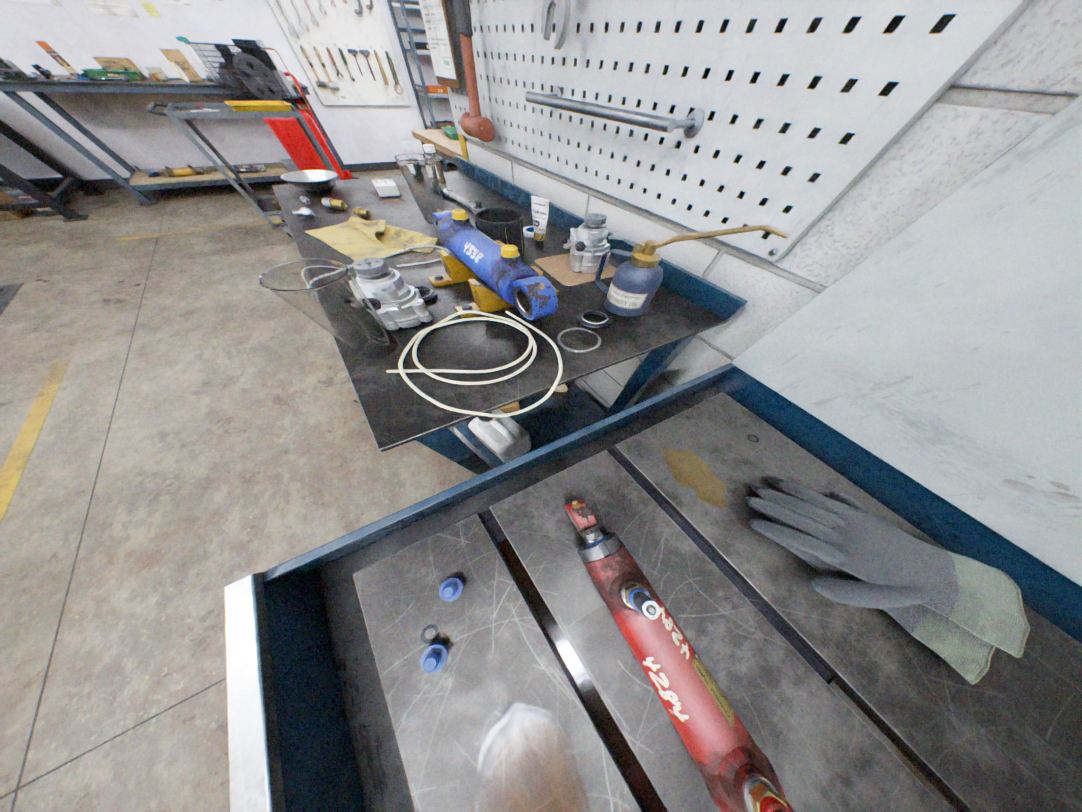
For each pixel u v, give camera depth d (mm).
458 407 339
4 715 685
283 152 3227
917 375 297
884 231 306
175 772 643
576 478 345
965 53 213
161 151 2848
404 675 231
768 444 389
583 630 254
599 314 468
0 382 1308
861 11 237
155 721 689
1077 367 220
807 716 226
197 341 1538
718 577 285
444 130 1567
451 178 934
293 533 963
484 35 580
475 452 558
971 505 321
